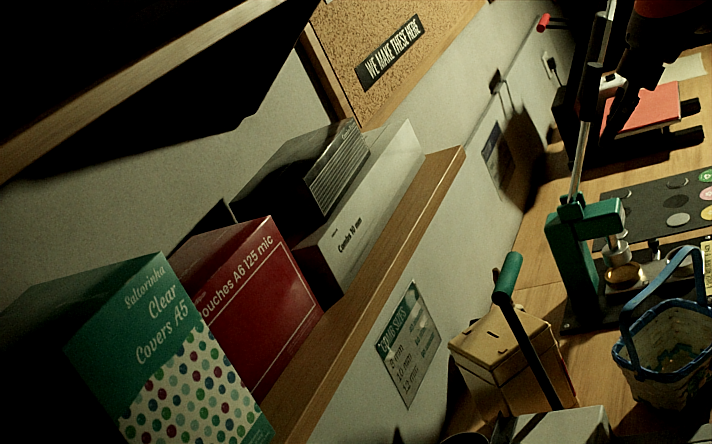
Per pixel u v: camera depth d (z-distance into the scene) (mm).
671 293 1422
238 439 623
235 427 623
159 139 944
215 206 1012
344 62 1358
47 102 797
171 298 593
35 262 744
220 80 1076
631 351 1100
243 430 630
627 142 2167
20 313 625
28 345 533
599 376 1330
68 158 810
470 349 1239
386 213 994
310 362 754
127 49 831
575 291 1540
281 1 790
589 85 1327
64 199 794
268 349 749
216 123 1049
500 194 1926
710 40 5337
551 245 1505
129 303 555
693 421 1118
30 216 750
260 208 895
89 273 633
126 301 553
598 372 1341
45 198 772
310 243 843
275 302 772
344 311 821
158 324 576
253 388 719
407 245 917
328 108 1319
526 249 1879
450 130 1774
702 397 1154
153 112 944
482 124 1927
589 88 1330
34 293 664
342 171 952
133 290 561
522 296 1694
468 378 1292
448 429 1395
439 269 1525
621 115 1182
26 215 746
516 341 1199
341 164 954
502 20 2368
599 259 1658
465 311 1592
